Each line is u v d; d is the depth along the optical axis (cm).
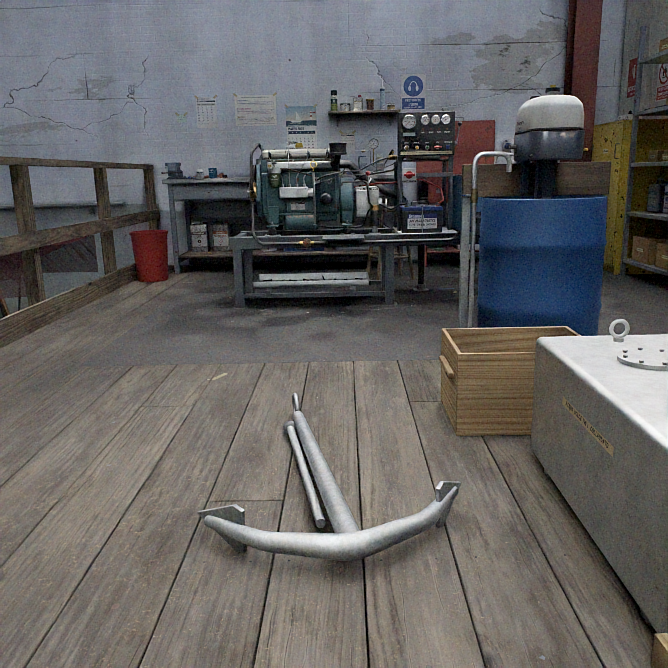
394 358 323.5
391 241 438.3
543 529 166.5
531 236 284.8
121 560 157.0
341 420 243.4
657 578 121.6
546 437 188.2
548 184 299.9
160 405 263.8
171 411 256.8
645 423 128.2
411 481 193.9
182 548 161.5
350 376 296.3
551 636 128.2
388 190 476.3
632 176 536.8
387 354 330.9
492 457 211.2
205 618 135.6
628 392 145.6
